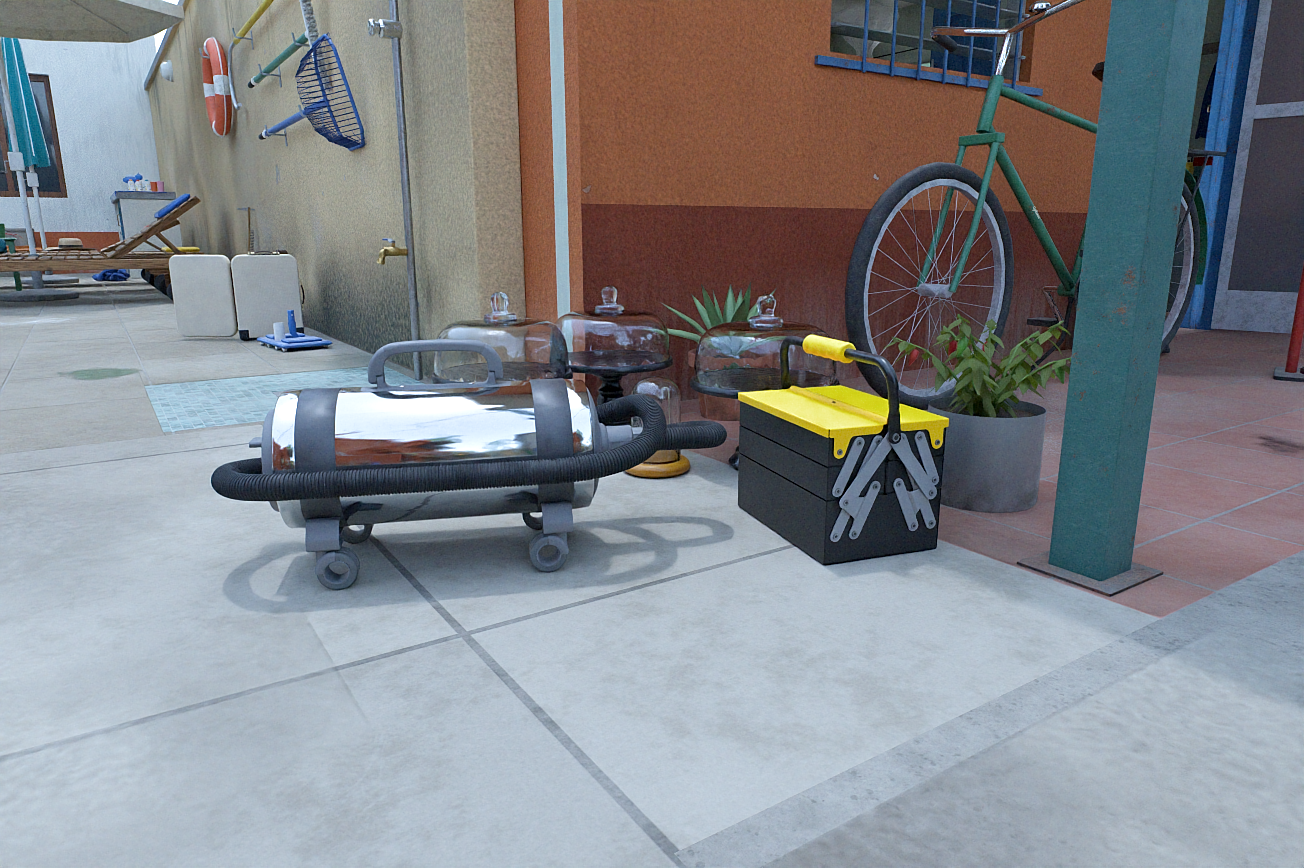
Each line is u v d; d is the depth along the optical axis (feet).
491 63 7.594
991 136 7.253
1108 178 3.583
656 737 2.694
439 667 3.131
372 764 2.561
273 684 3.016
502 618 3.528
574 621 3.499
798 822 2.305
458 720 2.791
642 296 7.596
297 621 3.505
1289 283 12.860
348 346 12.003
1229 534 4.485
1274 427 6.923
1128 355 3.610
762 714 2.821
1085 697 2.920
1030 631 3.402
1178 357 10.769
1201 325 13.805
